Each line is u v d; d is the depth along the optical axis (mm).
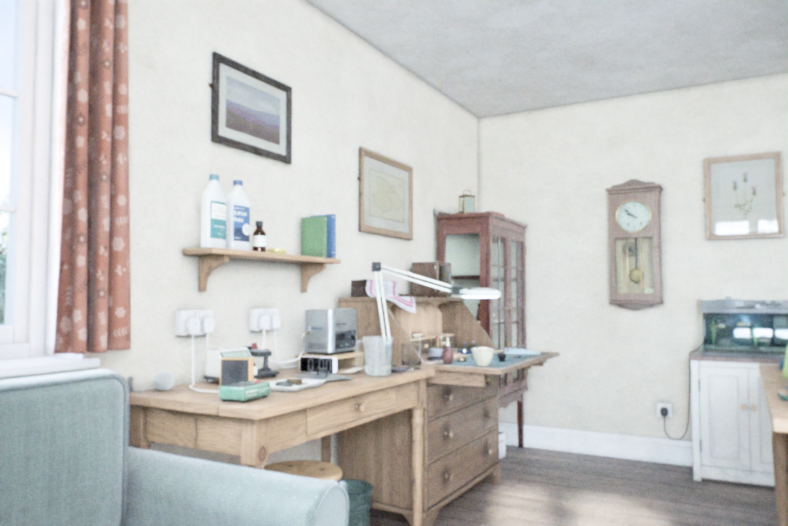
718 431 3570
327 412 2003
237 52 2462
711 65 3658
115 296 1862
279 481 1467
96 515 1503
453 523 2924
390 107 3541
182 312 2146
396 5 2907
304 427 1900
